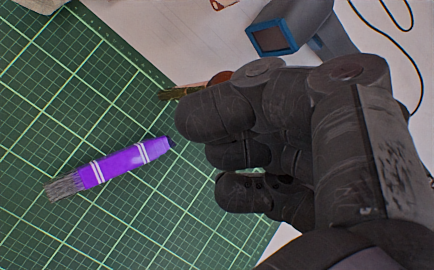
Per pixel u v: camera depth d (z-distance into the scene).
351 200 0.072
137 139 0.417
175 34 0.432
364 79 0.104
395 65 0.603
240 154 0.192
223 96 0.136
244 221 0.488
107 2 0.396
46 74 0.371
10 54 0.356
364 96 0.097
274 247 0.515
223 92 0.136
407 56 0.611
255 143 0.192
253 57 0.482
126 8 0.405
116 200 0.410
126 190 0.415
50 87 0.374
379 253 0.058
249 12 0.475
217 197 0.210
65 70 0.379
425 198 0.070
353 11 0.555
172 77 0.434
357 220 0.069
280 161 0.196
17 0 0.354
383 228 0.065
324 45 0.484
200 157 0.453
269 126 0.139
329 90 0.106
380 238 0.064
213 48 0.455
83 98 0.388
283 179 0.208
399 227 0.064
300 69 0.124
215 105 0.136
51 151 0.378
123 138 0.410
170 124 0.433
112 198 0.408
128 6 0.406
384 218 0.068
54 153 0.379
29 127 0.367
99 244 0.405
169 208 0.439
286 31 0.414
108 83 0.399
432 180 0.634
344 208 0.072
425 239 0.062
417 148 0.641
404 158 0.079
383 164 0.076
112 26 0.400
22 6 0.358
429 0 0.632
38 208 0.375
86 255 0.399
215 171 0.464
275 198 0.204
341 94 0.101
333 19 0.484
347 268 0.055
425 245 0.060
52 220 0.382
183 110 0.139
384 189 0.071
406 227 0.064
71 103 0.383
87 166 0.374
